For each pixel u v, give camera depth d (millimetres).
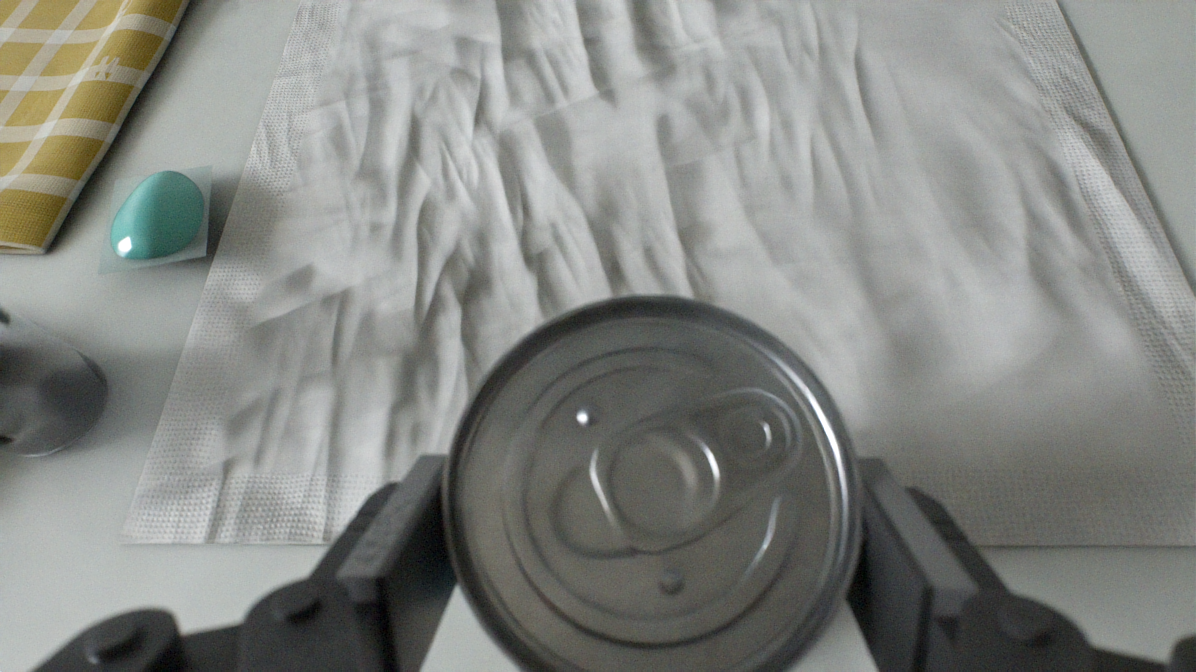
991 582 86
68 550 215
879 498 99
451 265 252
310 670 68
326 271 256
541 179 268
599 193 262
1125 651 177
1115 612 182
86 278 266
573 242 252
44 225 274
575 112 284
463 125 286
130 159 296
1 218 272
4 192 277
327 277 255
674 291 239
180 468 223
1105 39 280
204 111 306
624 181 264
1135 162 250
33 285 267
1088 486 196
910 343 222
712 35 299
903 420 210
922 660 82
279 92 305
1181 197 241
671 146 270
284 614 75
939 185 250
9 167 292
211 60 323
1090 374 212
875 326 226
